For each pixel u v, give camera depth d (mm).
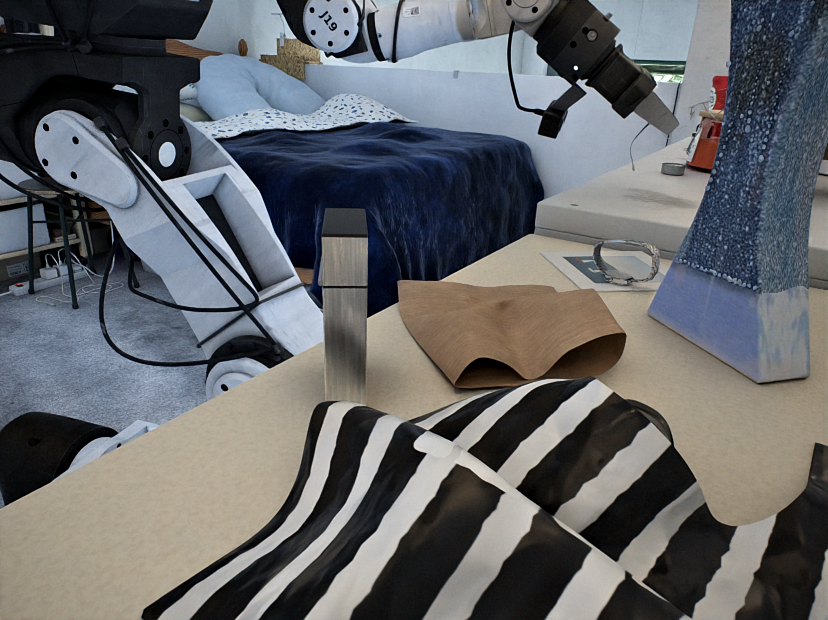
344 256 342
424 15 804
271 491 309
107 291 2479
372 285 1843
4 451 967
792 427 383
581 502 277
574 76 791
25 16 631
